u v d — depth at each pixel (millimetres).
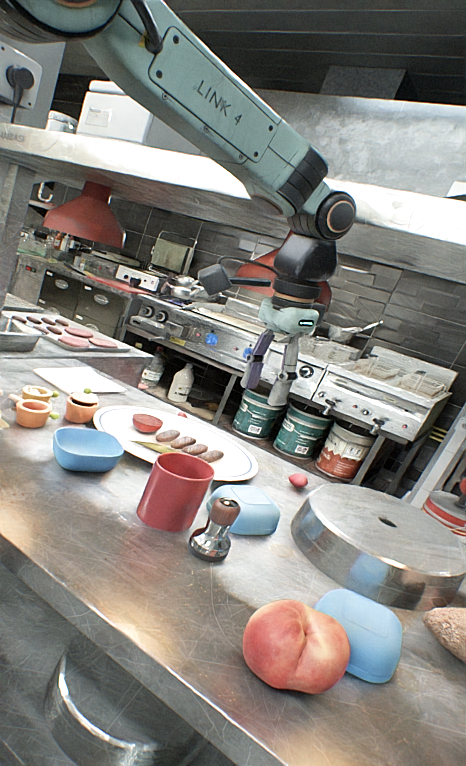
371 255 665
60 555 518
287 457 3037
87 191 785
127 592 493
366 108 2391
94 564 520
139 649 431
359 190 440
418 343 3311
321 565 635
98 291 3827
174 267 4132
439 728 437
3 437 743
